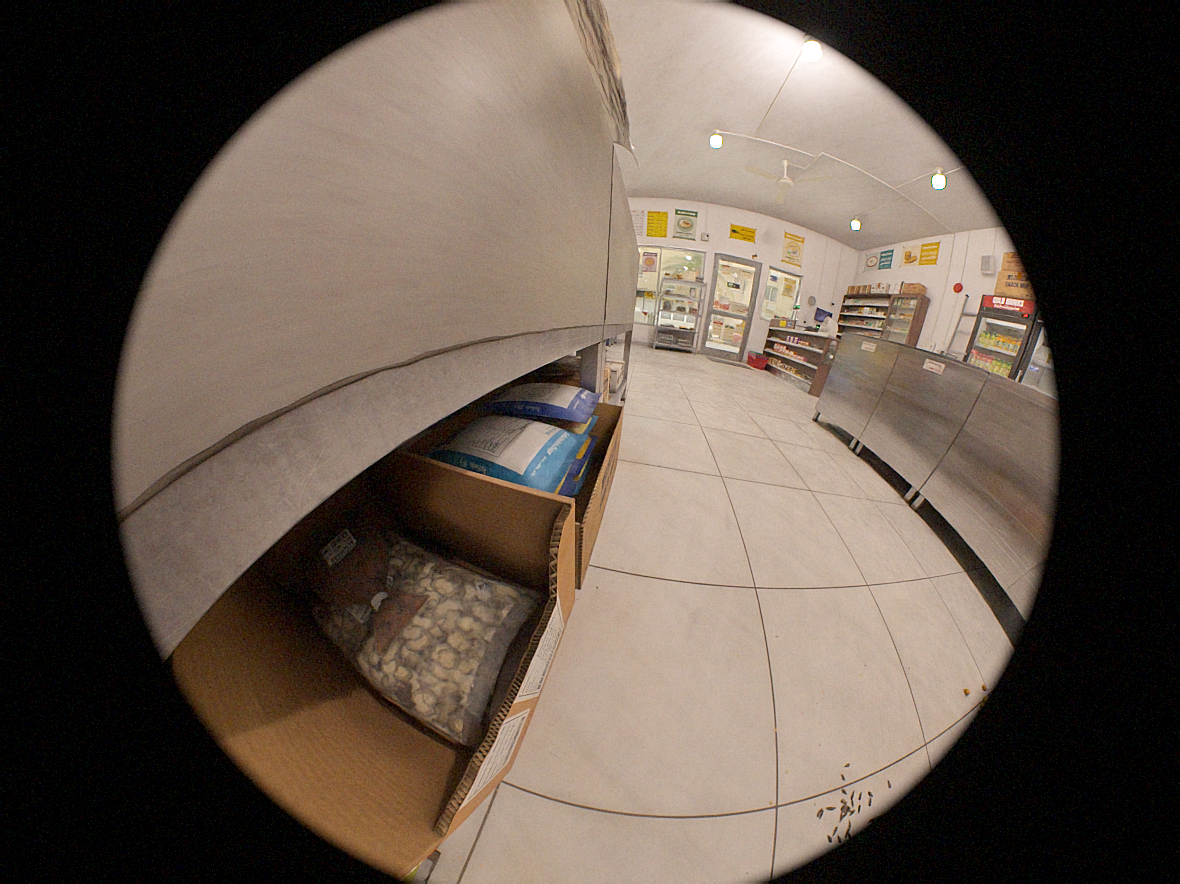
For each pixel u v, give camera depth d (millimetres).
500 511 190
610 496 680
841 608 299
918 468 494
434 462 187
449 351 97
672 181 2105
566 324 237
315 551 139
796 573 413
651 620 370
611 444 335
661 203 2733
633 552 513
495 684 175
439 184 51
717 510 627
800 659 242
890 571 322
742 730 168
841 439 1144
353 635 112
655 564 483
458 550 298
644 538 549
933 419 412
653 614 381
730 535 544
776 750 119
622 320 690
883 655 162
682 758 151
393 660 108
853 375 961
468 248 84
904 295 1149
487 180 71
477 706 136
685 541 536
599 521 370
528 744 177
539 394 379
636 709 231
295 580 151
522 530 197
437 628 145
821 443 1060
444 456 260
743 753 134
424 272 67
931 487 408
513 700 94
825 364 2006
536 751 169
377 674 94
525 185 98
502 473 238
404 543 215
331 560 137
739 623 341
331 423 50
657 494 690
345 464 57
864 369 860
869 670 156
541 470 249
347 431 56
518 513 183
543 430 301
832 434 1206
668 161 1650
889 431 693
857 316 2268
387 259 50
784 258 2578
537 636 136
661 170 1881
